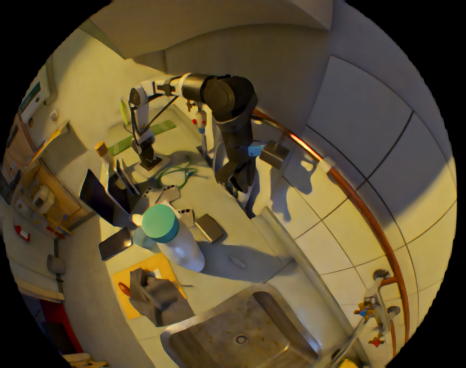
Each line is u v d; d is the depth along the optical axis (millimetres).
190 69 476
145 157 531
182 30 181
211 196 541
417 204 67
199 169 613
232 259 412
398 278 85
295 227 380
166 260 396
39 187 449
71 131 575
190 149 687
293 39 120
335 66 102
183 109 815
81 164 852
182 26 144
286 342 394
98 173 1067
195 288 362
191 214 486
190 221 471
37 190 465
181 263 228
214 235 437
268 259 424
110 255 367
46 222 686
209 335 423
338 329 254
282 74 198
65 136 548
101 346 435
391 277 106
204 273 390
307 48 117
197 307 330
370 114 103
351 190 170
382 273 137
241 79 175
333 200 235
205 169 615
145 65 632
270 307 419
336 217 241
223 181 254
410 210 82
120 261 371
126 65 533
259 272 400
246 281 384
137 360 508
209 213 502
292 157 290
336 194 224
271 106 273
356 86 97
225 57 281
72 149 684
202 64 385
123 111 747
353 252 216
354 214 197
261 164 413
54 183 659
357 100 110
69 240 1065
